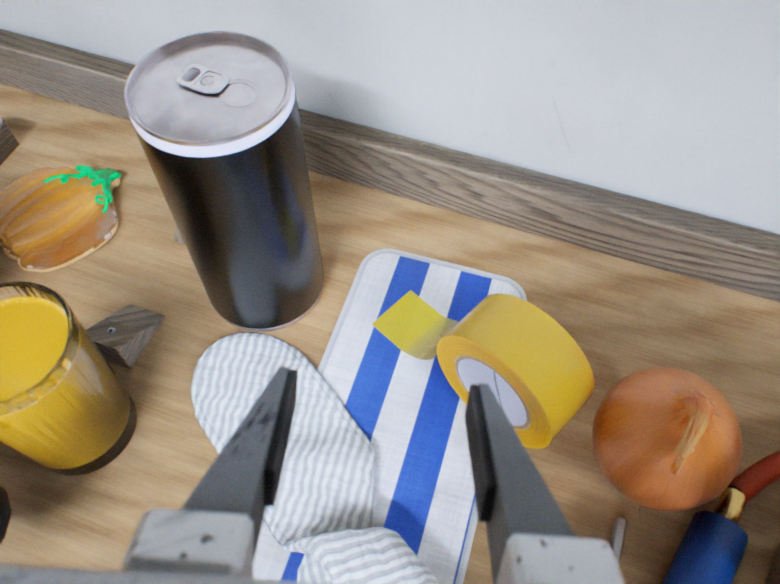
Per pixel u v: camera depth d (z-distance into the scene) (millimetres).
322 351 459
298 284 438
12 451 420
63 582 86
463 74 444
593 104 428
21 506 402
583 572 104
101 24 526
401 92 475
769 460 400
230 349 452
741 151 418
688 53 378
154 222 519
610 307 480
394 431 425
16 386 333
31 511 401
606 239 489
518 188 478
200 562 99
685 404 338
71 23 538
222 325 470
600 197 470
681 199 466
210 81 333
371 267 493
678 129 421
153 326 461
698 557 363
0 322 352
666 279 493
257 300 430
